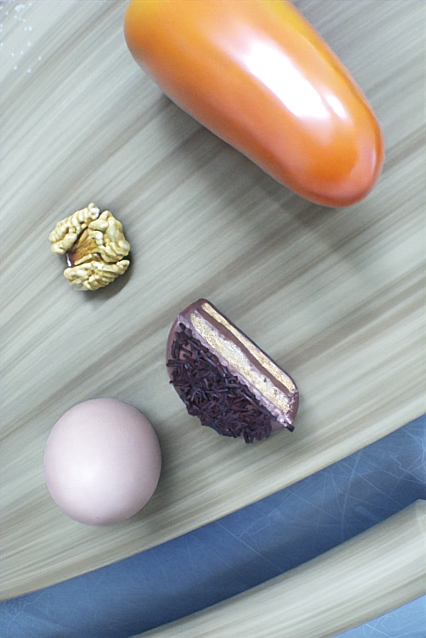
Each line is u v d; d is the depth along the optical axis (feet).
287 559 0.778
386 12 0.465
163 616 0.894
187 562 0.835
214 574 0.827
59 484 0.528
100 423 0.563
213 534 0.802
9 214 0.654
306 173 0.368
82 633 0.984
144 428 0.596
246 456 0.654
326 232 0.551
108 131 0.587
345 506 0.723
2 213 0.657
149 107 0.566
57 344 0.687
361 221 0.537
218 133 0.421
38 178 0.628
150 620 0.907
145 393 0.669
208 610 0.786
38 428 0.739
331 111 0.351
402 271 0.539
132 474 0.543
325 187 0.369
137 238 0.614
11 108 0.612
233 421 0.528
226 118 0.394
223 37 0.372
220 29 0.373
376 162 0.362
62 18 0.561
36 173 0.627
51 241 0.614
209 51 0.379
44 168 0.622
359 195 0.371
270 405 0.523
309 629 0.655
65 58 0.575
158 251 0.611
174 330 0.536
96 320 0.660
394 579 0.599
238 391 0.510
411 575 0.589
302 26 0.372
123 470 0.535
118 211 0.611
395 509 0.702
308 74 0.356
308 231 0.556
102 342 0.666
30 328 0.693
